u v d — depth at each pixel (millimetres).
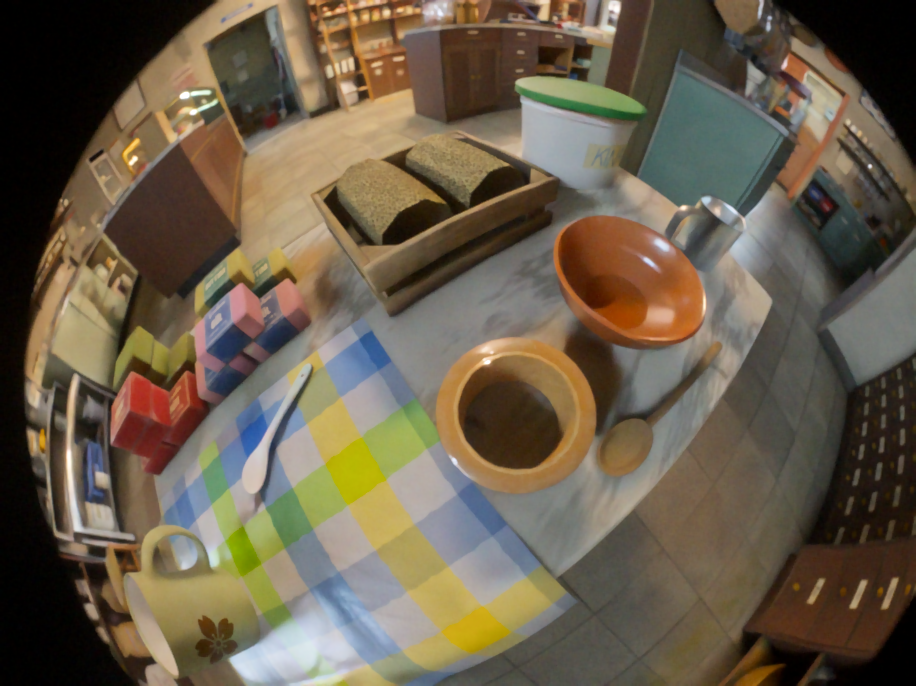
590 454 214
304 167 1517
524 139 311
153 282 781
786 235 1439
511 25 964
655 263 252
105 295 662
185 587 90
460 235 227
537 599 173
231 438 207
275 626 144
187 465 192
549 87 235
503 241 273
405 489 202
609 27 1500
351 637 151
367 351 242
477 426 221
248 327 195
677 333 208
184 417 185
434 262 271
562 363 189
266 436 200
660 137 875
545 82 249
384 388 230
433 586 175
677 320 228
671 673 508
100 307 601
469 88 1438
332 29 989
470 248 259
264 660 122
